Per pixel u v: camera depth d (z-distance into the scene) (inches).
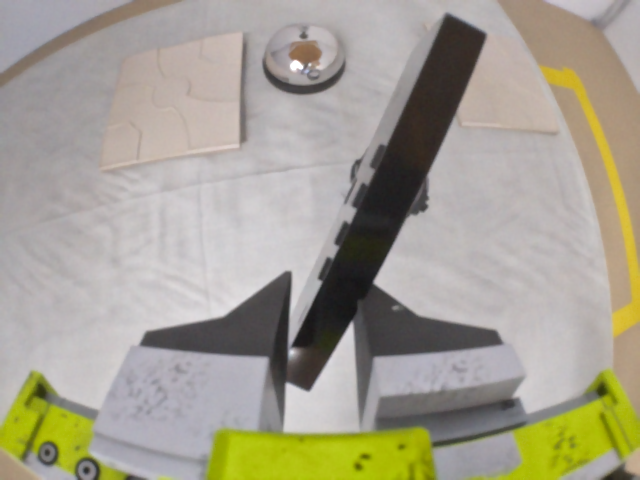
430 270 10.64
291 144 11.24
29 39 11.11
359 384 3.73
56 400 2.55
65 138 11.01
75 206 10.49
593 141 12.33
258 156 11.11
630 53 13.13
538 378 10.03
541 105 11.84
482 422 2.43
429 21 12.90
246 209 10.75
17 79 11.75
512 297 10.59
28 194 10.48
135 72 11.22
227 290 10.24
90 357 9.50
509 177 11.46
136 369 2.54
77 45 12.13
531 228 11.12
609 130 12.66
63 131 11.07
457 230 10.94
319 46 10.06
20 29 9.82
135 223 10.50
